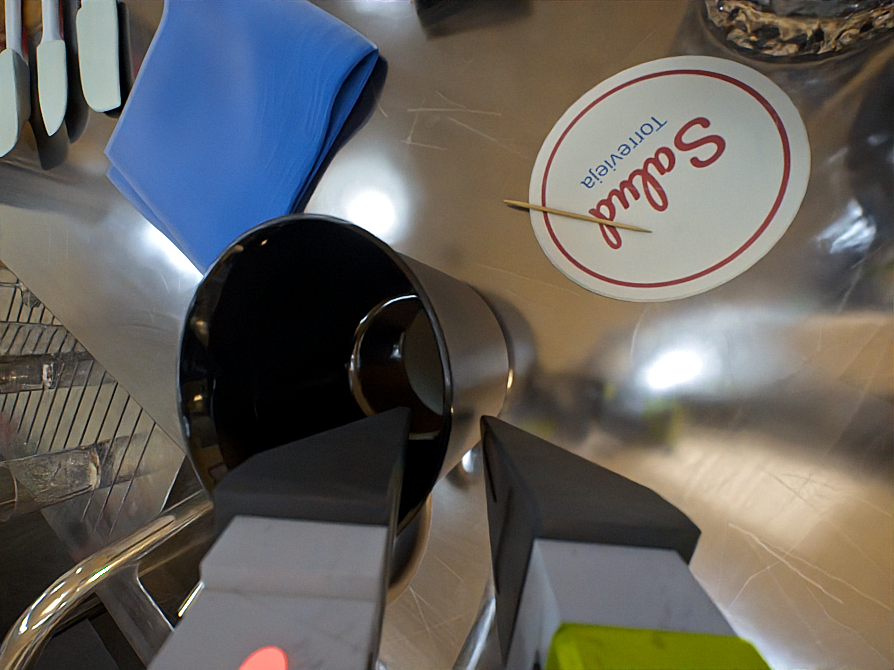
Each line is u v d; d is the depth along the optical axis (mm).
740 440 136
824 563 127
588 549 53
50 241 321
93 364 560
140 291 273
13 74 307
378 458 67
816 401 128
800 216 130
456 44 178
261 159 214
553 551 52
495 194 171
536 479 65
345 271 143
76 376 578
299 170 207
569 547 53
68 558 1276
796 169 128
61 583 226
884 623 122
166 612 502
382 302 185
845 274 125
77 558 575
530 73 165
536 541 54
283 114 204
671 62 142
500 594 69
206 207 229
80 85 303
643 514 56
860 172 124
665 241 143
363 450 71
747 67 134
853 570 124
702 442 140
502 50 170
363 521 53
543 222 160
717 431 139
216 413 126
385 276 161
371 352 189
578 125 155
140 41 273
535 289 164
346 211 203
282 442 140
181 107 241
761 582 134
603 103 151
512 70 168
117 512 533
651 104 145
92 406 559
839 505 126
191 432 119
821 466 127
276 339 147
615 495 62
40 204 327
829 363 127
